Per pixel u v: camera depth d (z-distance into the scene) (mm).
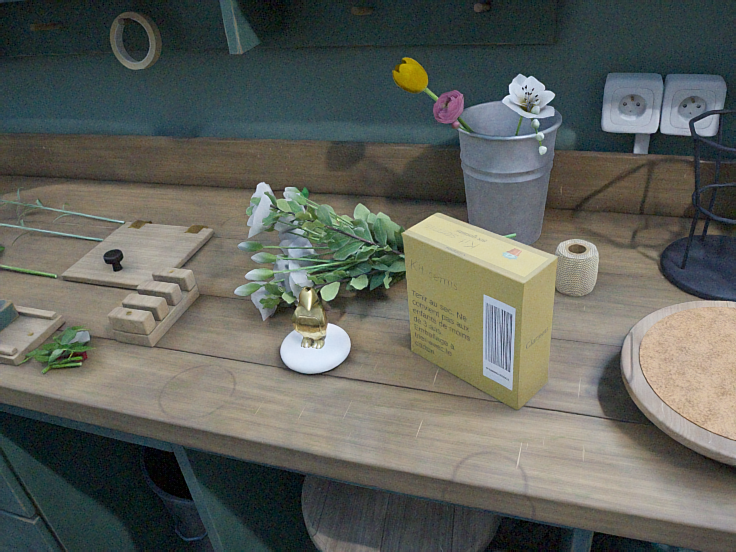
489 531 885
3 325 885
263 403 739
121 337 854
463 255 648
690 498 578
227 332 860
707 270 853
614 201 1020
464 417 692
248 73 1142
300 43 1041
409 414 703
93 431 855
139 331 834
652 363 664
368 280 871
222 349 830
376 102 1096
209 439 719
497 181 898
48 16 1164
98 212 1219
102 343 864
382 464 649
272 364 796
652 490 590
